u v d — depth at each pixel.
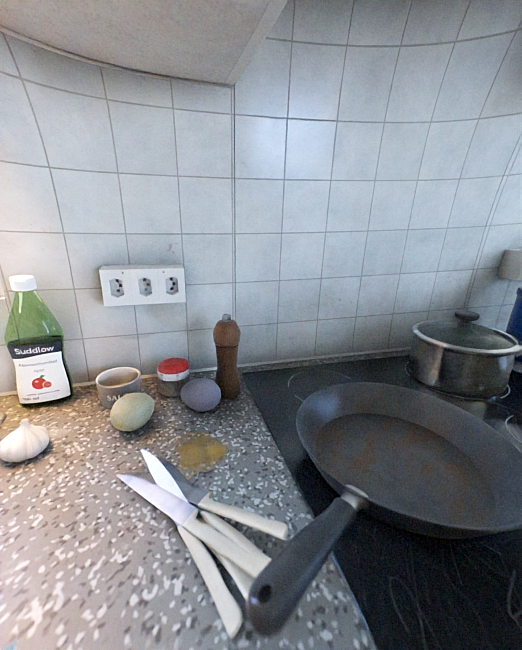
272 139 0.663
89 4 0.432
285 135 0.667
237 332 0.638
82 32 0.492
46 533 0.423
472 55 0.716
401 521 0.398
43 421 0.611
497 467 0.493
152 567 0.382
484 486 0.484
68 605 0.362
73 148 0.591
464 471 0.504
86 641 0.340
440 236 0.831
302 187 0.707
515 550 0.420
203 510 0.423
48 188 0.599
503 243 0.882
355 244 0.780
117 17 0.442
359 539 0.406
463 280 0.891
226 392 0.667
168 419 0.614
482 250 0.874
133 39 0.483
